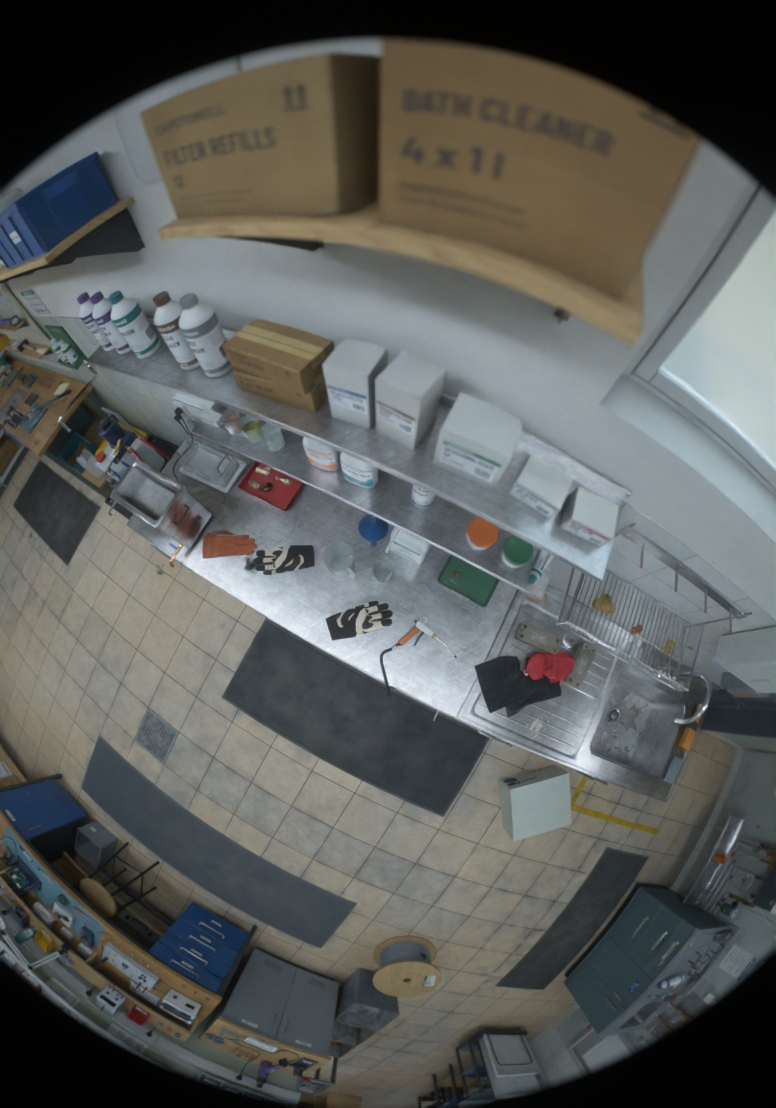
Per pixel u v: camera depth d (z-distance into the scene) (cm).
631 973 96.7
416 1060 111.8
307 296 59.5
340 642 133.1
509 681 128.7
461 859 183.5
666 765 118.2
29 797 137.9
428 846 186.5
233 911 167.6
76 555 232.5
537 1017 127.6
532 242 18.7
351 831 189.2
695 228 16.8
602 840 182.5
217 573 139.2
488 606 136.8
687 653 113.5
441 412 72.3
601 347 42.2
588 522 61.0
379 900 175.0
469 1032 126.5
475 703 128.1
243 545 141.0
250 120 11.6
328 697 210.7
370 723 207.0
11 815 110.7
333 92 8.9
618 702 149.5
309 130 12.8
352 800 194.8
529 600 137.5
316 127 12.5
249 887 174.4
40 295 80.7
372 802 194.6
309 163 16.4
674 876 165.8
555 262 19.5
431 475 68.3
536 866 179.9
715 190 10.4
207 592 226.5
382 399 59.7
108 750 195.3
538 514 66.6
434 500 101.8
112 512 241.7
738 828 138.2
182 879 172.4
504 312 46.0
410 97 8.9
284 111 10.8
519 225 17.7
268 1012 95.2
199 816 187.8
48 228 26.2
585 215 14.2
